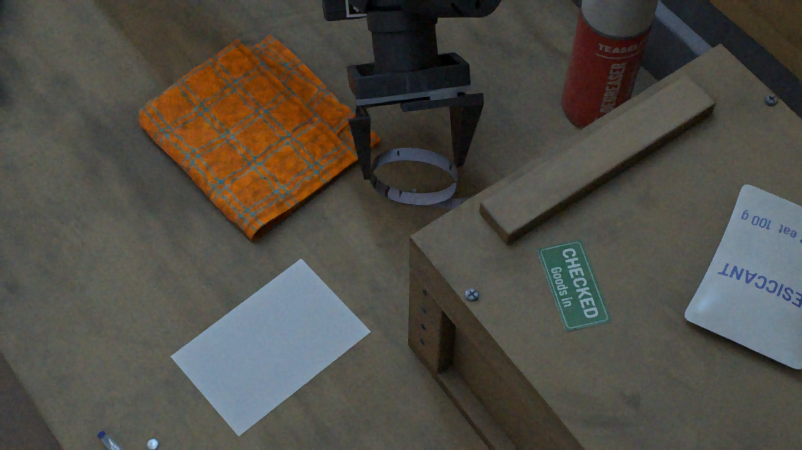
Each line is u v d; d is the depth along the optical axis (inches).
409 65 40.08
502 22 49.87
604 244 35.53
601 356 33.71
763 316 33.55
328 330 42.73
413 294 38.52
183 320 42.95
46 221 45.01
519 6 50.31
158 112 46.38
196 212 45.22
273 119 46.61
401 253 44.34
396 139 46.90
